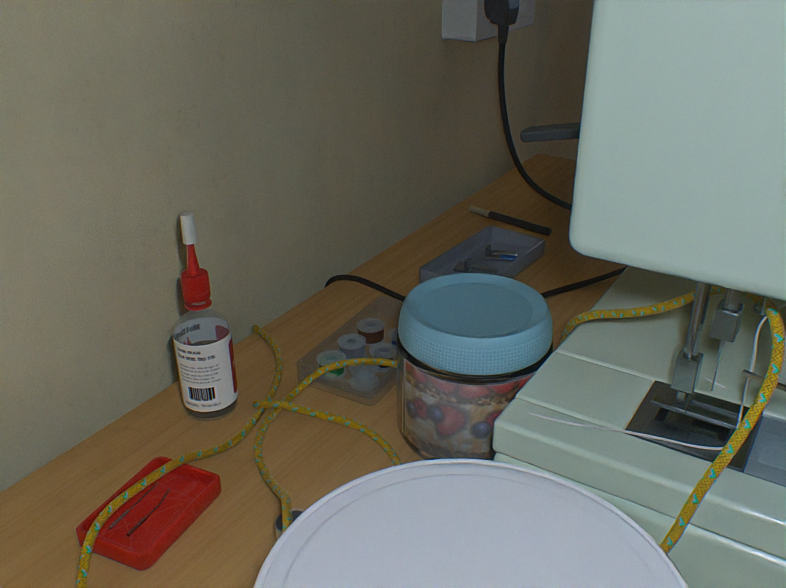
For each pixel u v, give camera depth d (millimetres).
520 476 275
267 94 587
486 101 907
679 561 341
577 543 246
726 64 254
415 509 260
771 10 241
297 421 491
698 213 277
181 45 506
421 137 799
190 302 461
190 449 466
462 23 767
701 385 392
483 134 922
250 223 606
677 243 286
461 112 861
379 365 536
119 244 503
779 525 308
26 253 447
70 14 434
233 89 555
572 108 1159
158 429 484
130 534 398
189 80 519
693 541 333
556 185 885
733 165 265
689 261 286
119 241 502
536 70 1009
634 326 445
